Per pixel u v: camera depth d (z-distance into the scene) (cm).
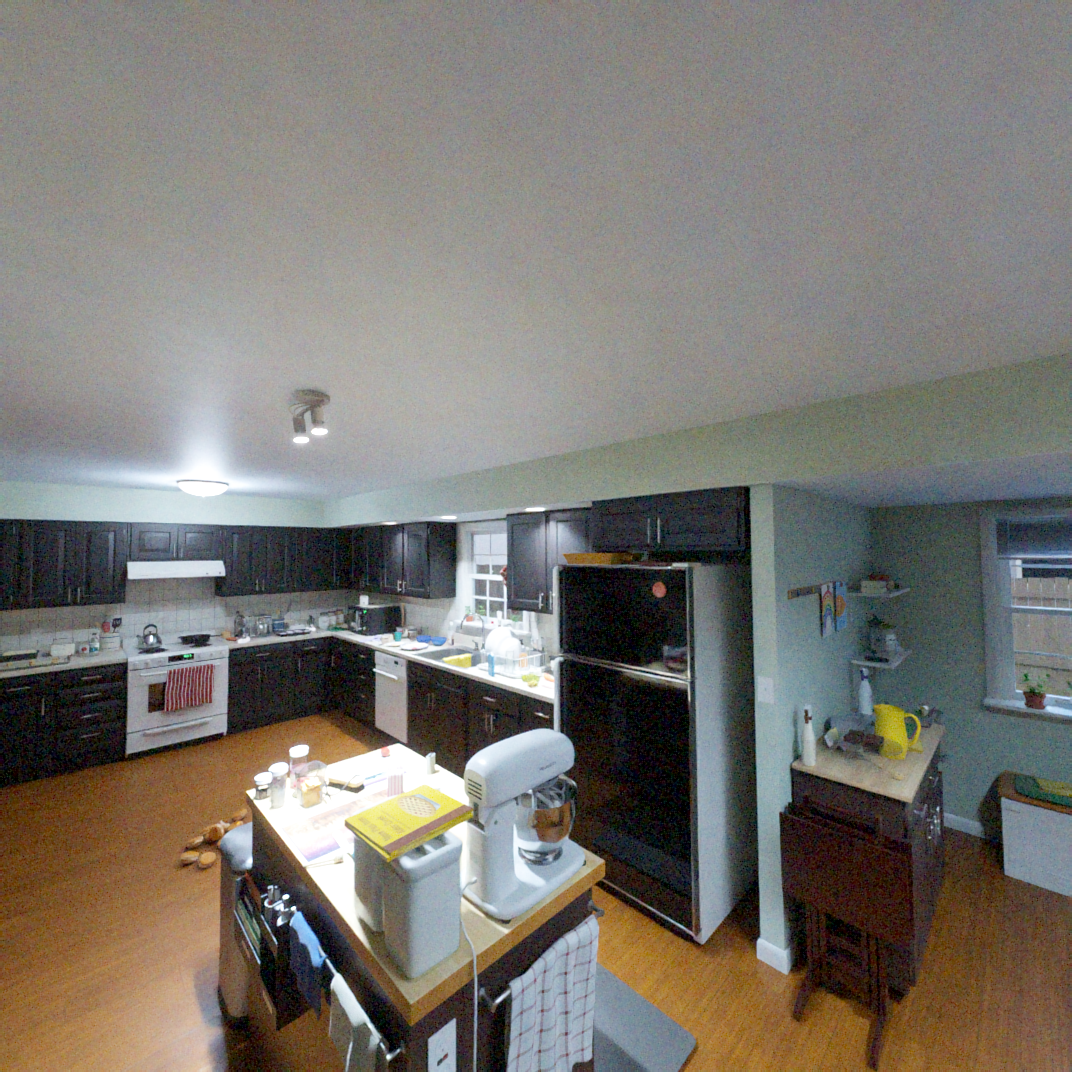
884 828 195.6
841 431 193.4
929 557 327.5
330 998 125.1
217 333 132.9
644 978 206.4
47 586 414.3
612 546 277.8
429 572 466.3
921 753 228.2
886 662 293.0
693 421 227.9
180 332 132.1
